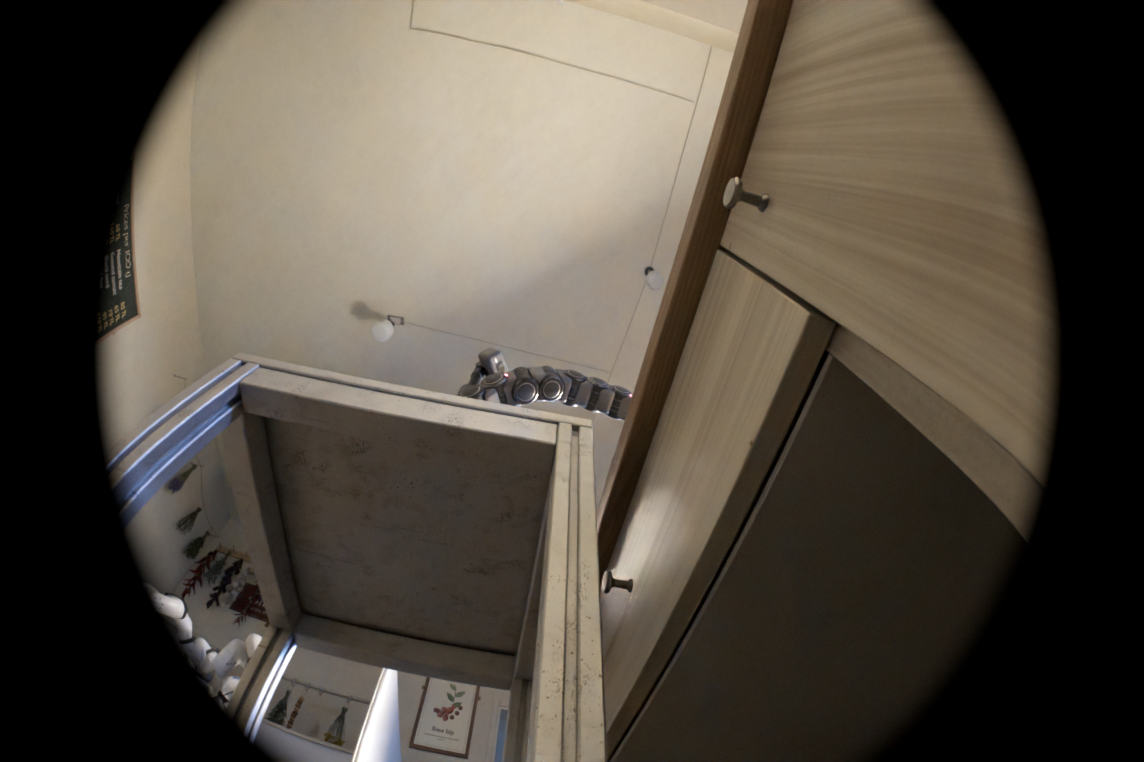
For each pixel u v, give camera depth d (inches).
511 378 34.33
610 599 18.38
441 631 24.40
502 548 21.60
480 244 104.26
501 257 105.46
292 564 22.51
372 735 55.51
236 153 94.84
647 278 99.61
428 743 101.22
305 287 108.31
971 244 4.89
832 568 11.02
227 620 110.51
